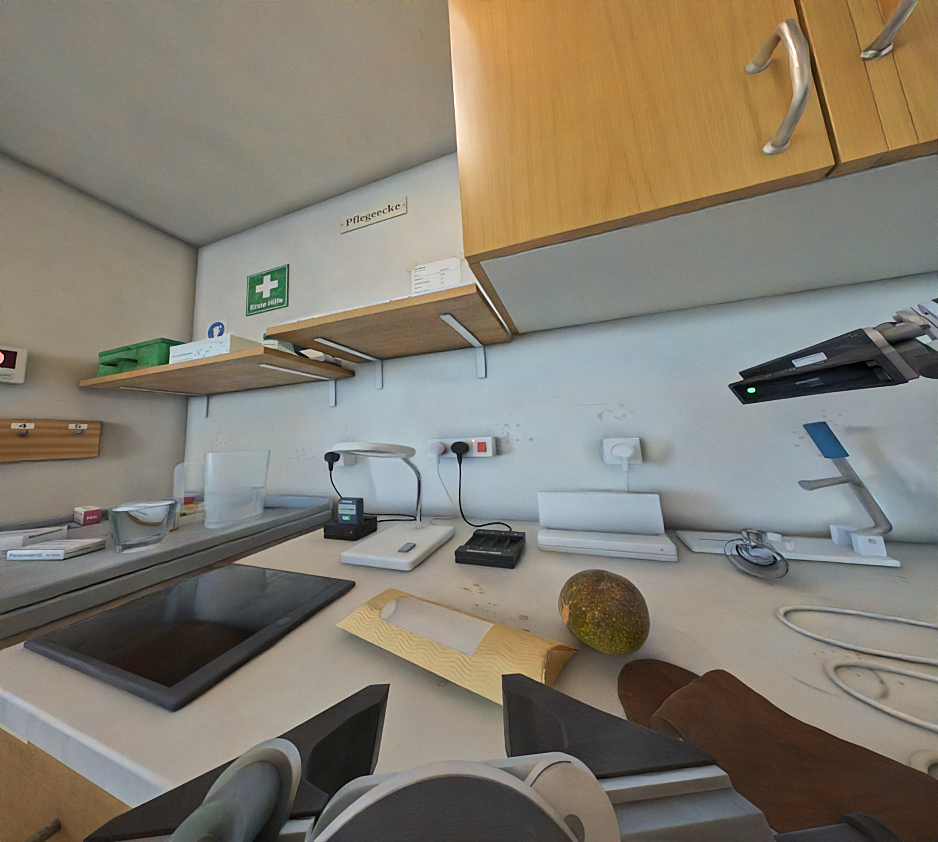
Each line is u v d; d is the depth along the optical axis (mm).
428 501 670
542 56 354
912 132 237
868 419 447
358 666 228
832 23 262
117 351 753
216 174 783
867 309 461
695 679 187
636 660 221
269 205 892
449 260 717
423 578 367
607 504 462
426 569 392
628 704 186
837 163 254
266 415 869
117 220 880
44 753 216
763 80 275
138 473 868
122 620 291
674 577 345
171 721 189
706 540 432
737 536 443
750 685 198
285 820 53
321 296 846
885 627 248
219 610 302
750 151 273
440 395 688
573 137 330
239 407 911
